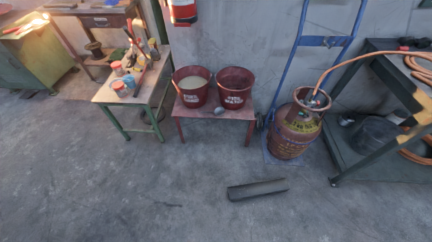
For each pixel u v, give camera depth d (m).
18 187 1.348
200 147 1.534
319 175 1.345
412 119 1.462
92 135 1.650
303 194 1.259
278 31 1.043
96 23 1.630
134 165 1.440
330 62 1.177
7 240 1.126
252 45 1.125
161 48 1.602
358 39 1.043
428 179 1.141
